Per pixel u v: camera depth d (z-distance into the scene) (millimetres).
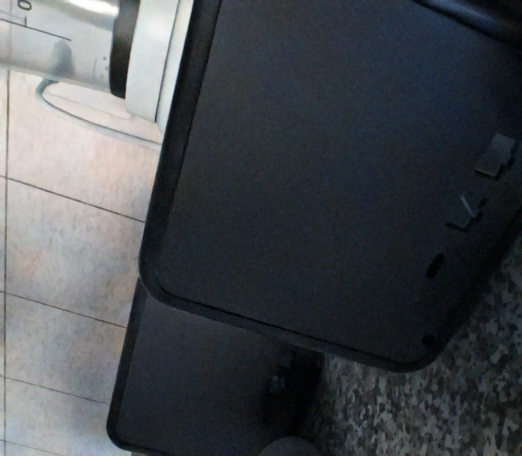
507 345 165
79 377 913
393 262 172
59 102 615
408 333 189
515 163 153
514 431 154
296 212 162
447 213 162
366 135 149
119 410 313
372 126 147
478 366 177
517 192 158
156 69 312
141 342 300
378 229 165
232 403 318
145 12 297
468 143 150
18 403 965
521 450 150
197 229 166
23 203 701
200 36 134
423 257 171
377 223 164
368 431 243
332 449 277
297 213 163
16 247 746
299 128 148
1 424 1007
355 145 150
